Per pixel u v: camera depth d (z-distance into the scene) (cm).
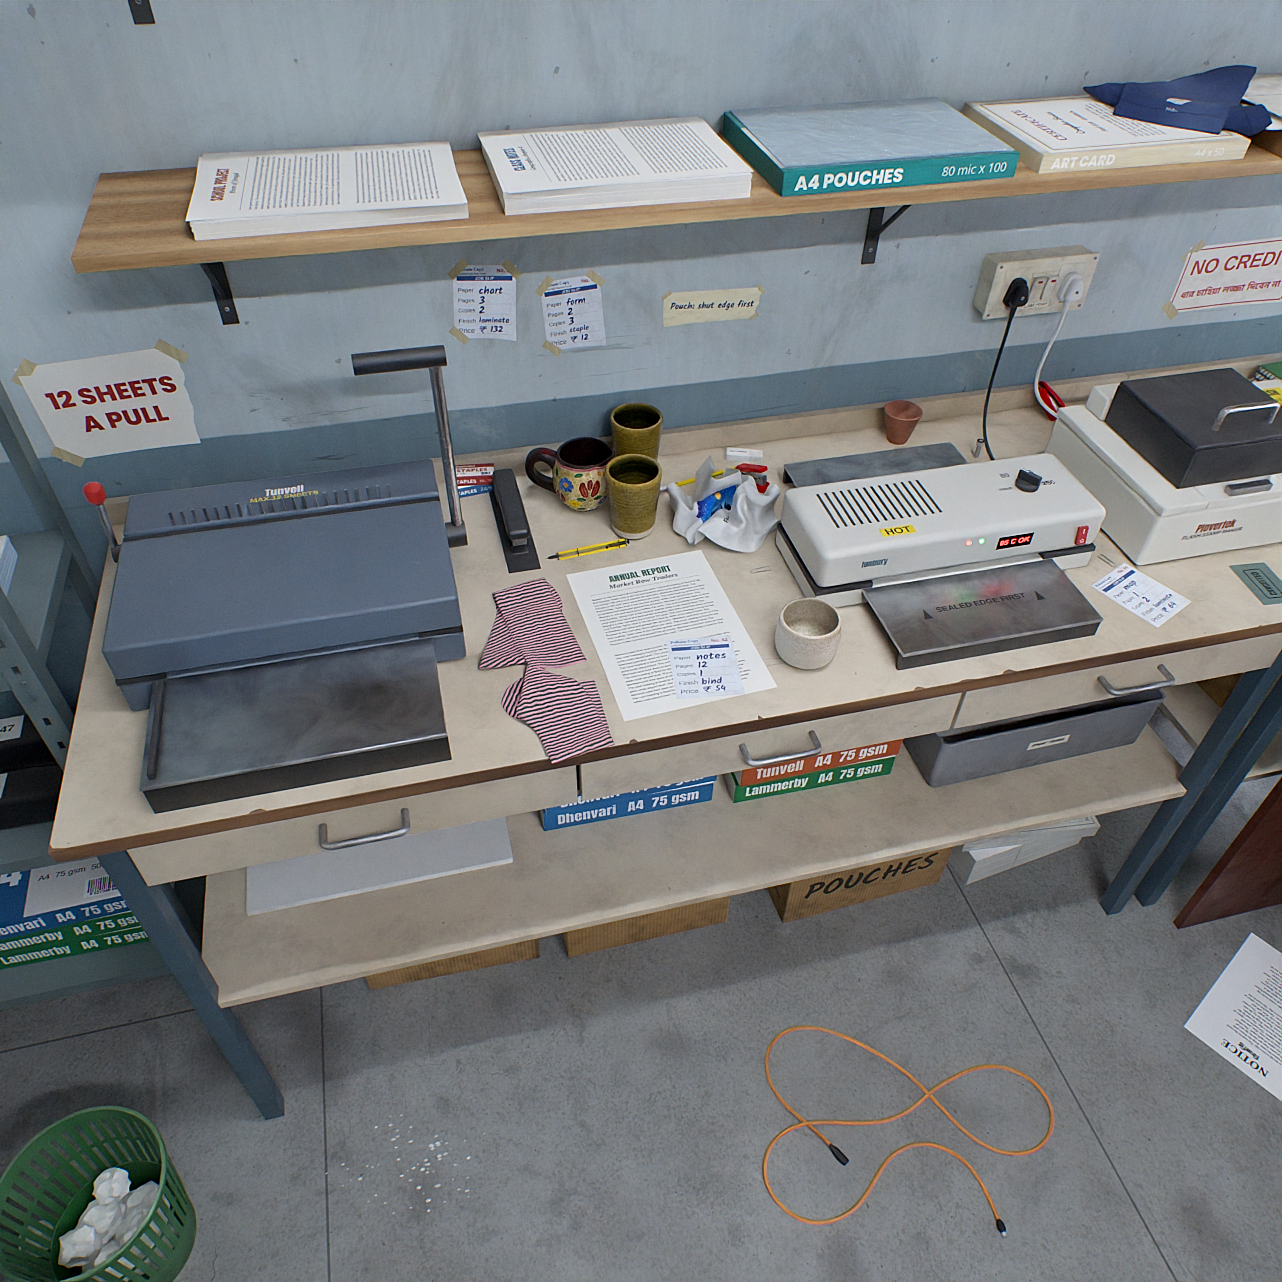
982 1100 179.7
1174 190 161.2
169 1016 187.8
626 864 164.7
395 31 119.3
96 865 179.1
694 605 141.9
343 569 128.7
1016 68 141.1
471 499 159.1
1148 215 163.2
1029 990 195.0
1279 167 133.9
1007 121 134.9
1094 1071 183.9
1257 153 135.0
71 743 121.8
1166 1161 173.0
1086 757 183.1
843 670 133.4
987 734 186.2
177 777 111.7
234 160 120.3
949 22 134.6
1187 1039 188.6
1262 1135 176.4
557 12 122.2
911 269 158.9
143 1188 158.5
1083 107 140.0
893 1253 162.0
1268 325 186.0
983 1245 163.1
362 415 152.3
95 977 180.4
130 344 136.4
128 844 113.2
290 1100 177.3
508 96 127.2
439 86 124.4
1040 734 173.5
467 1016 188.9
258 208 109.9
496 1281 158.1
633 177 116.7
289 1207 165.0
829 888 199.2
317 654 126.2
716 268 150.4
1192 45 145.4
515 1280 158.2
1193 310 179.0
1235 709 163.8
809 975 196.3
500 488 152.6
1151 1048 187.2
